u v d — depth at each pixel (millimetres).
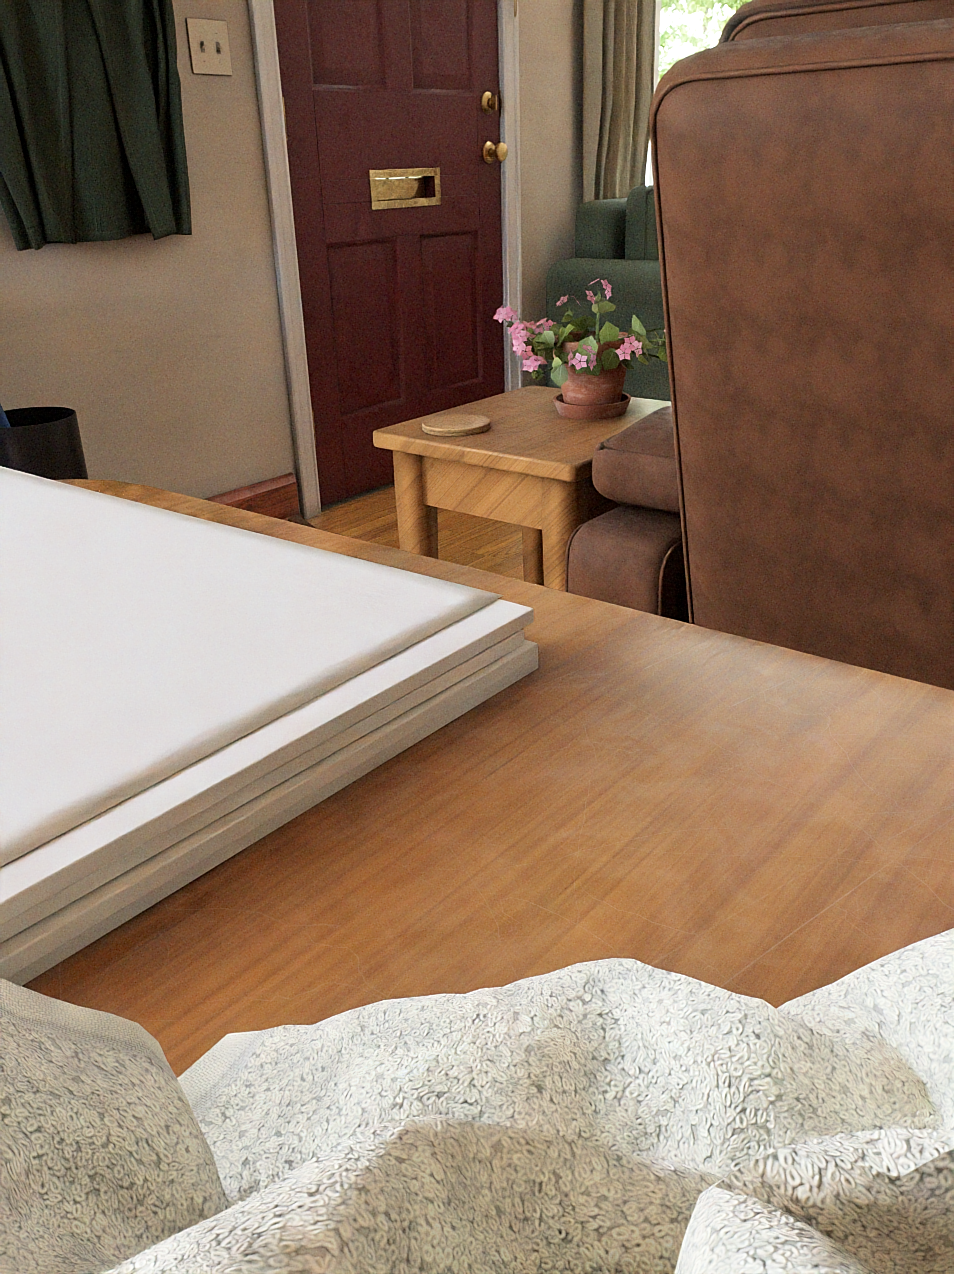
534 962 254
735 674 391
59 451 2157
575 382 1545
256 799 302
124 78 2286
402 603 399
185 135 2501
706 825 304
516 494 1445
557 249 3737
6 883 249
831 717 359
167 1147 168
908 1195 129
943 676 984
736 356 926
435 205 3214
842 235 811
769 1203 131
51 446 2141
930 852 289
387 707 338
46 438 2129
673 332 967
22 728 318
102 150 2266
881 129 758
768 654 406
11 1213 138
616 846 296
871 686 379
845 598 1001
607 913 270
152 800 280
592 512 1451
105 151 2273
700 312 925
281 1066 217
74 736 313
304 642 369
